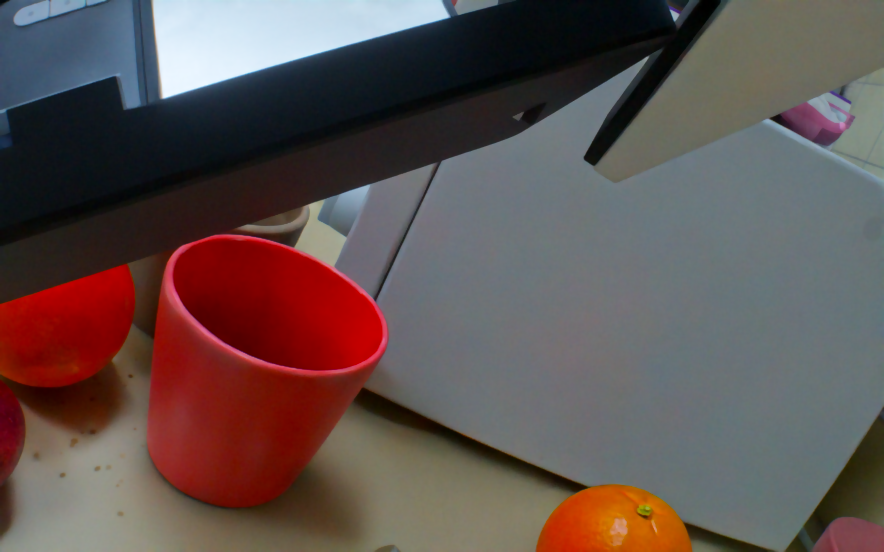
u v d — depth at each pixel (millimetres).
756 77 67
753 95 69
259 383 219
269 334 314
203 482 234
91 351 235
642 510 270
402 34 55
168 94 121
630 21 63
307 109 52
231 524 237
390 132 61
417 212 358
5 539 170
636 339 362
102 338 240
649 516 270
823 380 364
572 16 61
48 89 119
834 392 365
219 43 130
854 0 56
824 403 365
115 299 249
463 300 360
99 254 74
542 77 61
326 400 240
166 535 214
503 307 360
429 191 356
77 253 65
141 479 232
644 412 365
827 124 446
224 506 242
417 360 363
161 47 128
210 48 129
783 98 67
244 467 234
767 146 353
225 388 218
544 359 362
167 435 232
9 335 211
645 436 367
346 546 258
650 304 360
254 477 240
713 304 360
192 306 279
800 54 63
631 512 268
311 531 256
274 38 133
